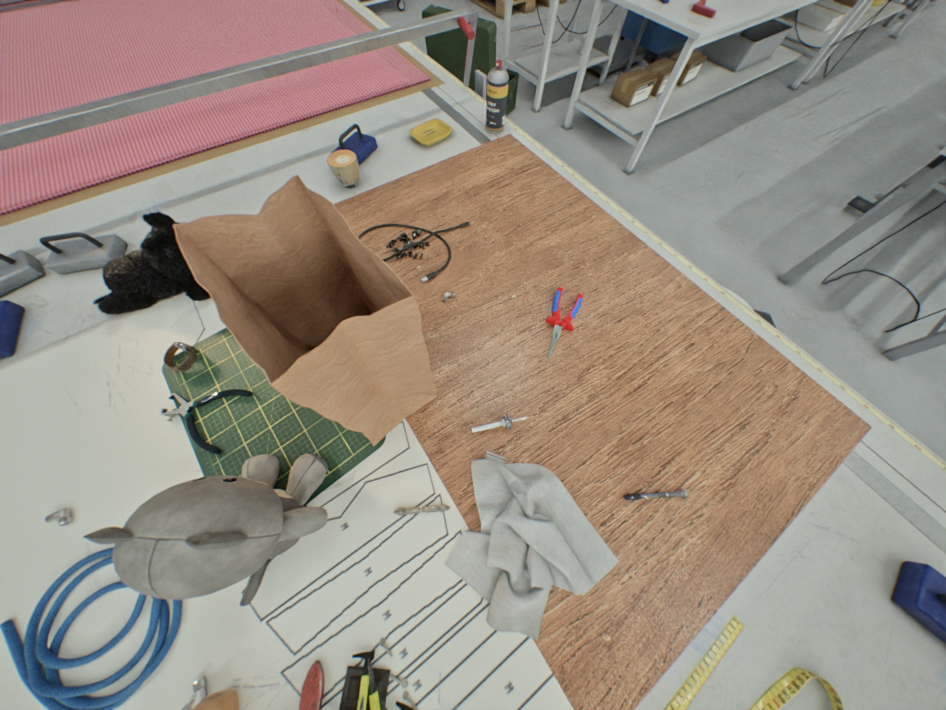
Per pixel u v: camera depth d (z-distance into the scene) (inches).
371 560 19.91
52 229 32.53
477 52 81.39
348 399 15.47
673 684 17.49
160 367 25.69
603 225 33.89
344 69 48.19
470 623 18.56
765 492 22.01
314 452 22.71
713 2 69.79
